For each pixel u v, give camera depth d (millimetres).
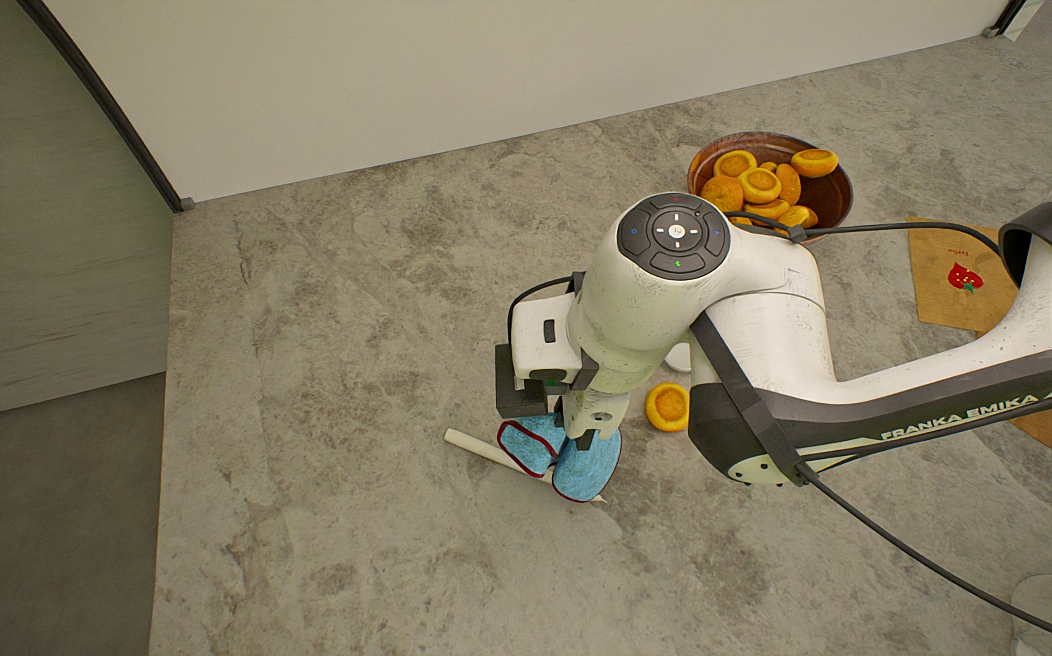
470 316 1116
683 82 1414
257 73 1127
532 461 749
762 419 398
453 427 993
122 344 1776
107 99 1071
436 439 982
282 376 1053
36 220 1422
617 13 1239
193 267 1192
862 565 865
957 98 1436
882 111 1417
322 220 1257
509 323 561
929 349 1059
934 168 1308
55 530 1644
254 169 1271
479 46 1208
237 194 1303
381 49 1158
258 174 1283
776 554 875
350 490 939
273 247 1218
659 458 957
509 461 940
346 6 1083
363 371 1055
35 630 1519
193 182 1255
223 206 1284
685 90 1432
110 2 987
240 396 1033
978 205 1246
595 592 851
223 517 920
